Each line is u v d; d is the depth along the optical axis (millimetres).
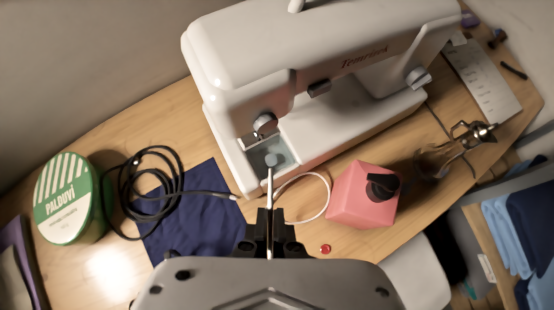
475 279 807
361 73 399
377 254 408
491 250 623
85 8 260
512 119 513
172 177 442
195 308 68
